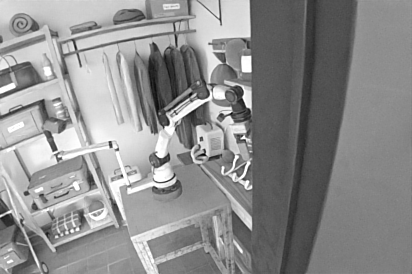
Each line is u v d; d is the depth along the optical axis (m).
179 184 1.251
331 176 0.172
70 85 1.723
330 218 0.196
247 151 0.797
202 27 1.573
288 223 0.295
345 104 0.134
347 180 0.167
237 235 1.501
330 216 0.195
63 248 2.183
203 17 1.494
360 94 0.126
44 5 1.213
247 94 1.448
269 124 0.266
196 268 1.945
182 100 1.840
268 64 0.222
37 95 1.627
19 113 1.346
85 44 1.572
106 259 2.055
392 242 0.181
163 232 1.116
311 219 0.263
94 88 1.847
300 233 0.293
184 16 1.543
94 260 2.051
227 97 0.701
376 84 0.117
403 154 0.135
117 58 1.592
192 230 2.273
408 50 0.096
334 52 0.150
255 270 0.486
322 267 0.237
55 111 1.636
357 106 0.131
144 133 2.349
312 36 0.157
